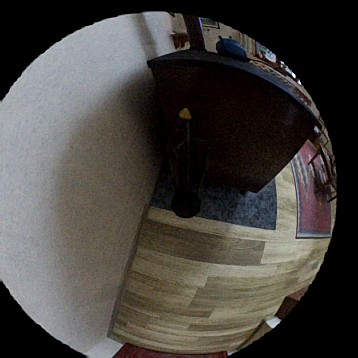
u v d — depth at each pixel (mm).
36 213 174
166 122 408
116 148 437
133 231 742
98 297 413
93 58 148
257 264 563
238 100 217
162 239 793
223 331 342
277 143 258
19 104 55
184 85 243
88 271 365
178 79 228
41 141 156
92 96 241
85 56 121
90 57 137
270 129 233
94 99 253
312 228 394
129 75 332
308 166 617
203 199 830
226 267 630
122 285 659
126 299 651
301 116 93
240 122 285
